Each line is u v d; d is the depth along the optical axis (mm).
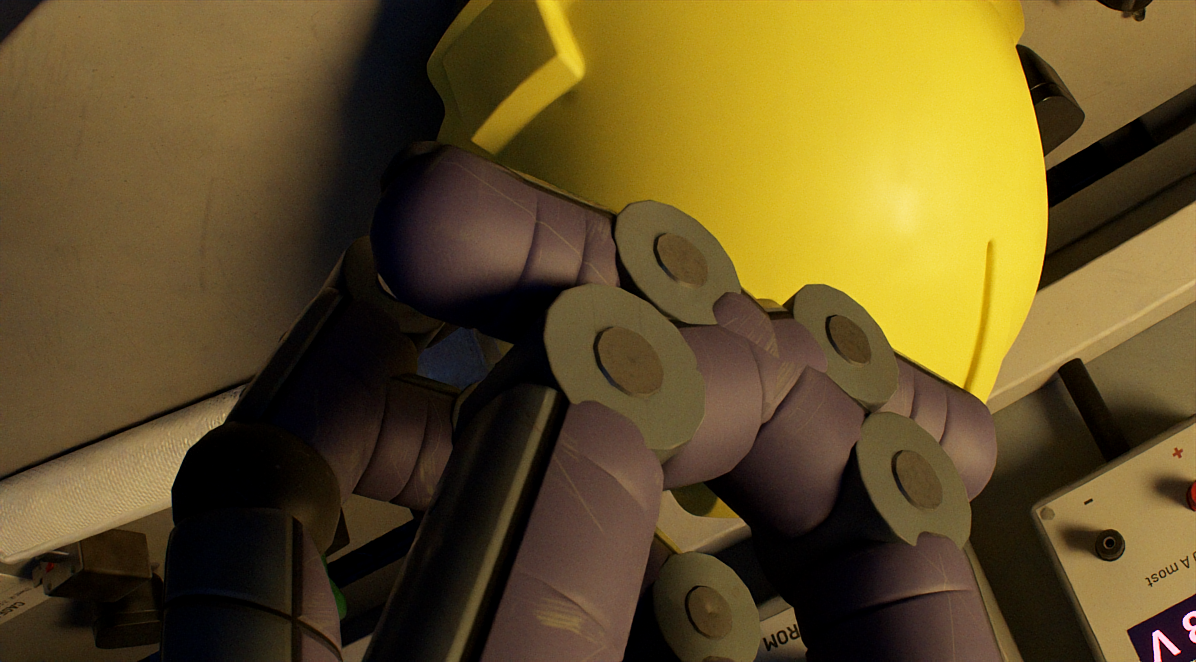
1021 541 540
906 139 263
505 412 104
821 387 131
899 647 117
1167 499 466
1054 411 552
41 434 470
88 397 458
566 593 92
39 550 476
